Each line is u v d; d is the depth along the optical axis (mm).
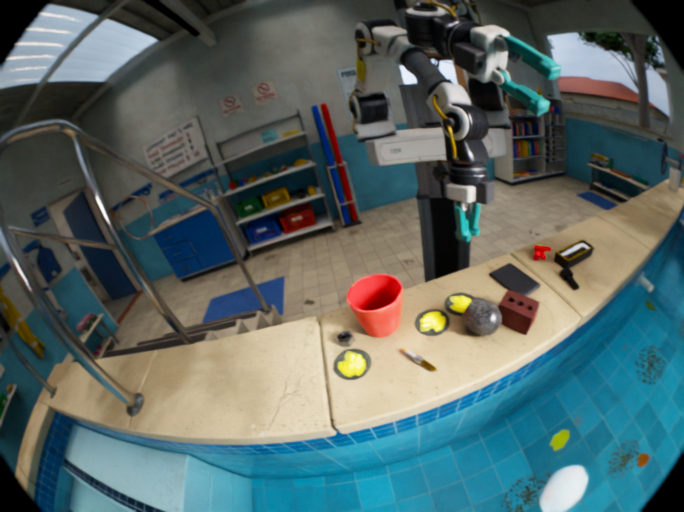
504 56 169
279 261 2742
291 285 2267
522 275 479
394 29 321
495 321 365
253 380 451
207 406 404
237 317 1481
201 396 428
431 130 616
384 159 649
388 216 3033
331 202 3268
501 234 2073
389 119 668
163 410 397
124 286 3142
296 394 405
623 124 1317
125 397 378
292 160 2905
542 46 1947
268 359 494
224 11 1556
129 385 469
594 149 2114
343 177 2742
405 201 3336
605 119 1619
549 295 413
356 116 647
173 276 3303
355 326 521
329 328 535
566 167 2914
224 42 1918
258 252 3118
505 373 347
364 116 627
